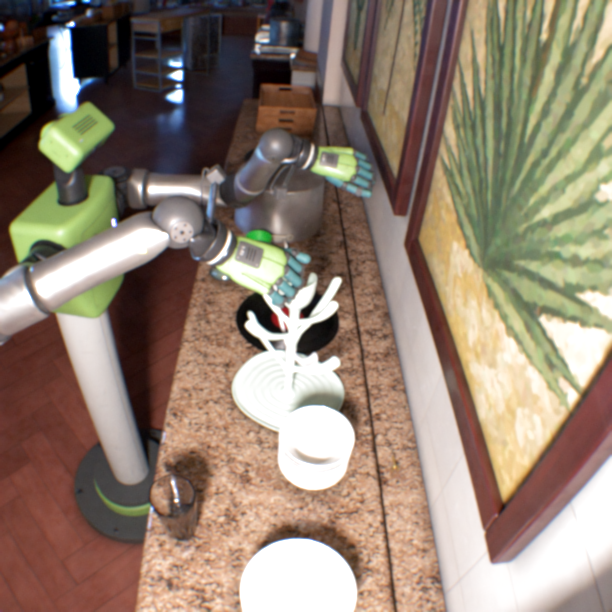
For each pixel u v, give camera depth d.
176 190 1.294
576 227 0.518
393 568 0.914
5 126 4.633
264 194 1.617
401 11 1.335
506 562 0.625
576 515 0.501
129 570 1.648
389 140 1.499
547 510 0.516
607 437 0.422
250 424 1.166
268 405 1.205
